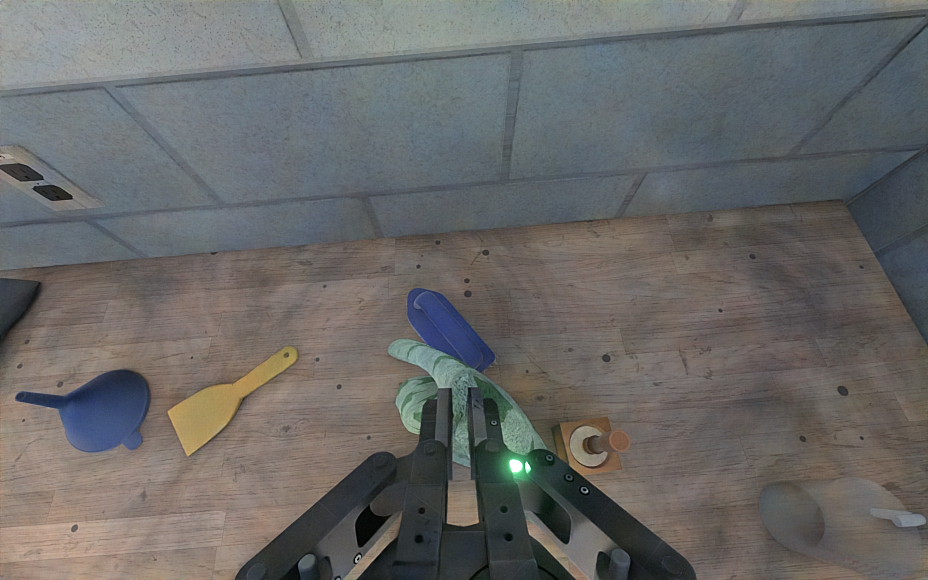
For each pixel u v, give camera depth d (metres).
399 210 0.612
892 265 0.625
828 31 0.393
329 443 0.544
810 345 0.571
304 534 0.120
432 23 0.358
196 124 0.439
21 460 0.551
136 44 0.356
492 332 0.599
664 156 0.543
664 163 0.556
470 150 0.506
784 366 0.561
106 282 0.662
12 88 0.388
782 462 0.511
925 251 0.580
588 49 0.392
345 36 0.363
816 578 0.461
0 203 0.532
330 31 0.358
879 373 0.551
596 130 0.491
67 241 0.622
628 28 0.376
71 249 0.643
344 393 0.571
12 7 0.322
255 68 0.388
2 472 0.546
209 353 0.604
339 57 0.384
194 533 0.506
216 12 0.337
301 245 0.676
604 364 0.572
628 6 0.357
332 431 0.550
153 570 0.491
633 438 0.530
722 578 0.464
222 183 0.528
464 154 0.511
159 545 0.502
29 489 0.535
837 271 0.616
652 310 0.603
